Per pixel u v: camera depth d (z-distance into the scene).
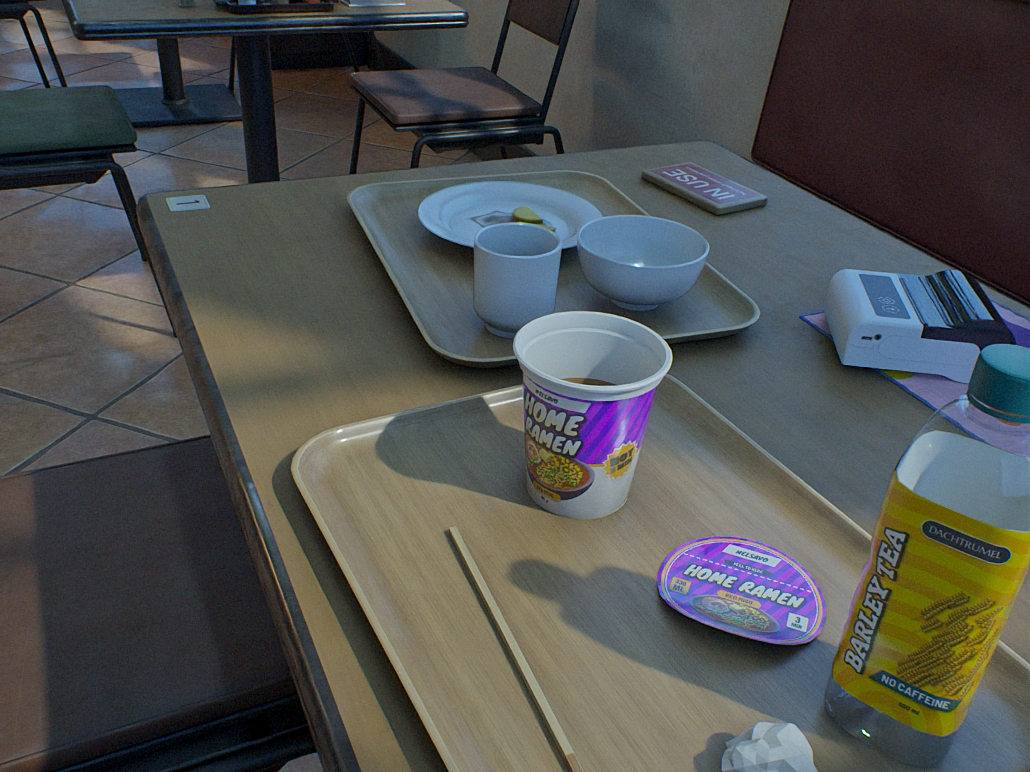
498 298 0.783
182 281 0.878
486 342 0.803
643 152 1.268
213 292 0.863
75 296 2.381
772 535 0.611
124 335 2.232
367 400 0.726
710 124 2.223
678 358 0.806
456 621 0.534
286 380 0.744
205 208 1.026
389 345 0.799
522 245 0.828
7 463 1.806
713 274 0.916
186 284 0.873
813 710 0.495
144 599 0.882
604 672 0.508
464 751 0.460
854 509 0.645
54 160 1.970
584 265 0.846
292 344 0.792
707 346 0.827
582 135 2.770
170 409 1.985
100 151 2.006
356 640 0.524
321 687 0.496
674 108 2.340
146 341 2.215
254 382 0.739
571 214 1.021
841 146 1.732
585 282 0.912
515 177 1.117
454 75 2.544
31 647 0.834
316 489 0.620
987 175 1.476
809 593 0.566
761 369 0.798
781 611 0.553
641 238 0.911
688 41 2.244
